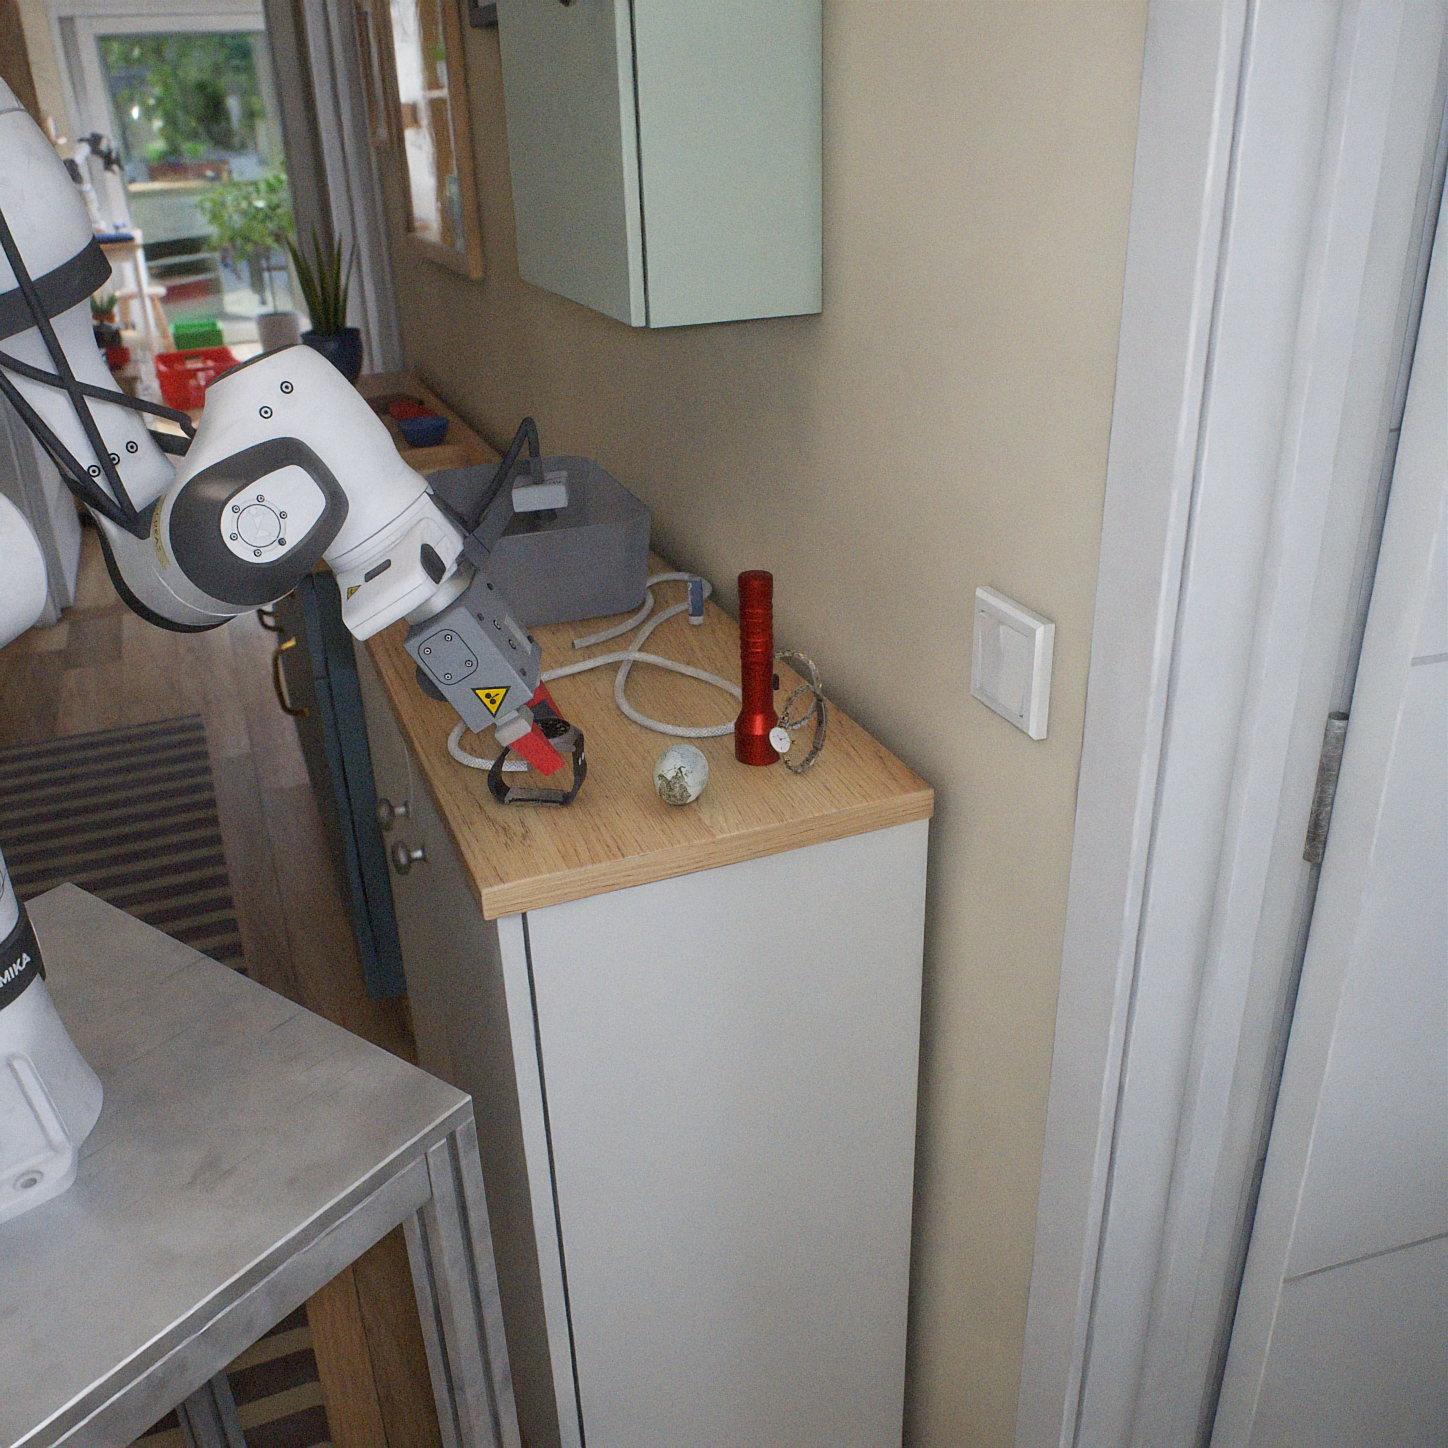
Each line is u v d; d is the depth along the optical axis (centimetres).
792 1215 116.5
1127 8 69.6
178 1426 158.1
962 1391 122.5
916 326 95.6
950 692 100.8
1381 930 84.4
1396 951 85.6
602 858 94.8
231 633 399.4
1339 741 82.2
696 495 144.9
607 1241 109.5
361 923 206.0
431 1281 89.0
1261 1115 96.3
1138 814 79.8
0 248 74.8
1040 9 76.2
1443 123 77.2
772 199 103.6
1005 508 89.2
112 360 538.9
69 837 288.6
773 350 119.3
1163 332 69.9
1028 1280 106.4
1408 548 74.9
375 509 88.6
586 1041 100.8
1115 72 71.4
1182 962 85.9
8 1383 65.6
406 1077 85.9
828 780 104.5
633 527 134.7
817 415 113.4
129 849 283.2
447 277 249.8
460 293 241.4
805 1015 108.0
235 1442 133.2
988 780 97.9
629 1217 109.4
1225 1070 89.8
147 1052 88.8
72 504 483.8
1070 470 81.8
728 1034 105.7
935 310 92.8
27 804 303.0
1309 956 88.5
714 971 102.8
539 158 119.1
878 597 109.0
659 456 154.1
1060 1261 98.3
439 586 87.6
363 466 87.8
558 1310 110.8
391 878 176.1
